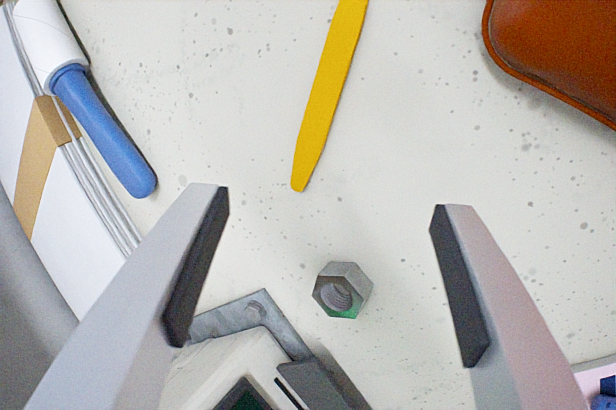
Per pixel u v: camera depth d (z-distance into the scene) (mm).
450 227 64
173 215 60
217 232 64
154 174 275
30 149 319
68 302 441
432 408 242
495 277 52
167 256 52
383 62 165
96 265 332
